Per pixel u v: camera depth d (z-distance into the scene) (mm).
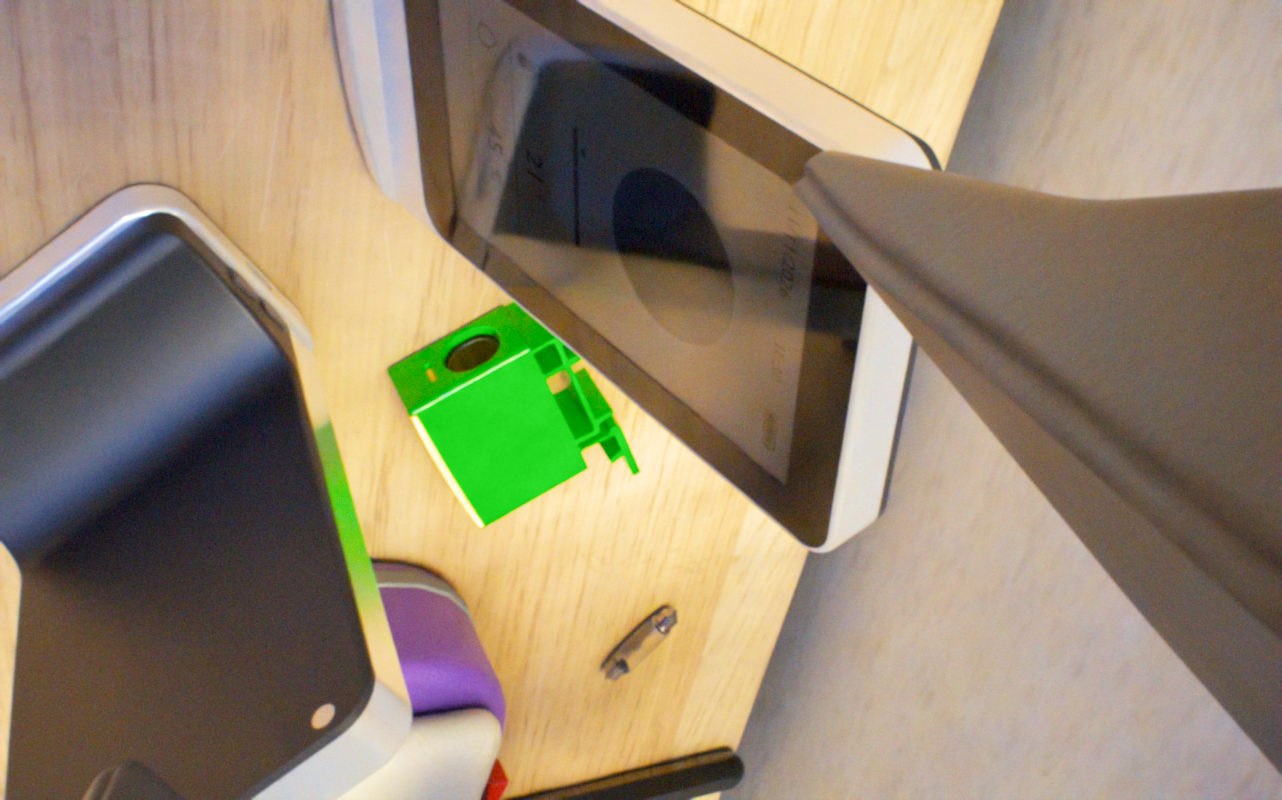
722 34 199
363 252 313
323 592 222
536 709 459
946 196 54
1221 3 309
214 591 239
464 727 355
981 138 388
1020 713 409
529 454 351
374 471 358
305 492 246
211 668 224
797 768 531
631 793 501
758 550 456
